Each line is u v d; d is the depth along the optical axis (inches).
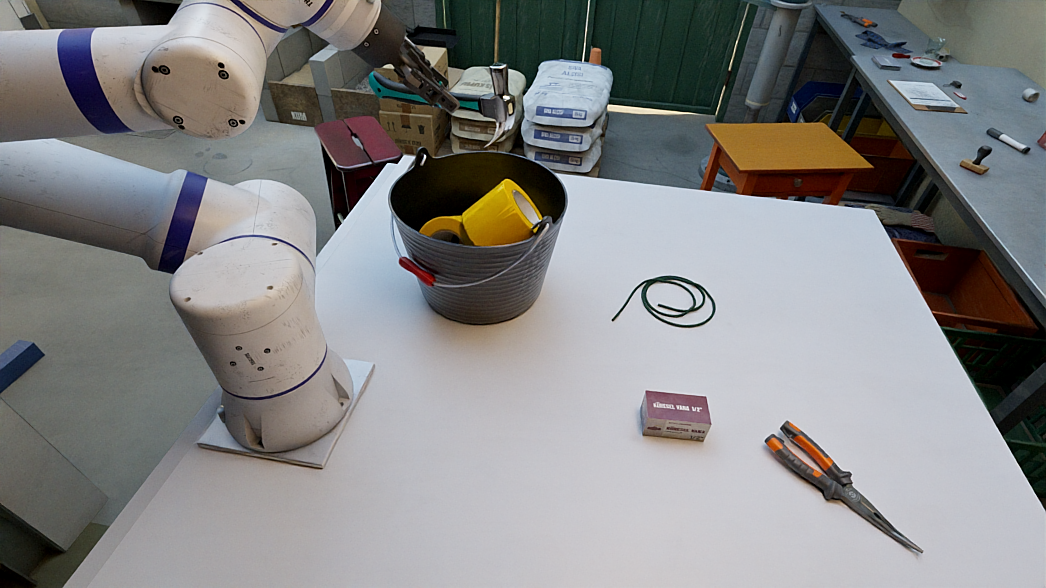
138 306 84.82
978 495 32.22
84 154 28.33
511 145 112.58
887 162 101.51
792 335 41.54
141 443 67.17
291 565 27.90
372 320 41.17
